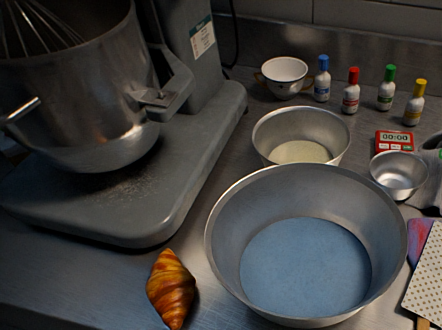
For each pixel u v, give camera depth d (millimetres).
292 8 723
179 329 471
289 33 746
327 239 518
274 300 463
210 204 592
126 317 479
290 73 768
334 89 781
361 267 492
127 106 440
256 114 729
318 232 523
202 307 488
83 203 523
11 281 508
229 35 783
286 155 634
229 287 387
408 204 593
